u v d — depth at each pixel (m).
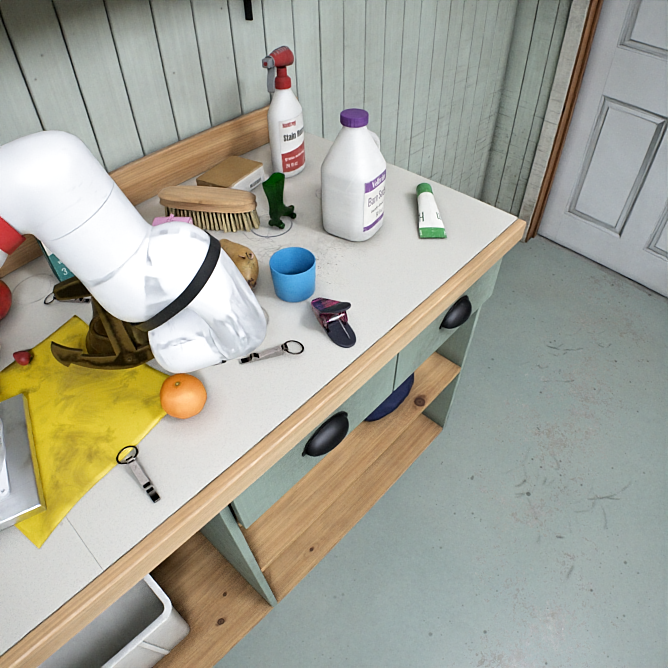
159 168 0.973
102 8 0.725
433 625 1.205
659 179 1.795
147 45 0.822
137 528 0.516
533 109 1.923
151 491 0.542
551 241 2.362
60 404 0.632
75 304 0.773
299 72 1.130
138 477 0.550
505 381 1.764
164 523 0.520
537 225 2.319
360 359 0.681
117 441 0.592
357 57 1.245
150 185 0.979
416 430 1.508
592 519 1.385
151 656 0.995
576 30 1.591
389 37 1.291
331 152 0.777
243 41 0.969
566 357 1.837
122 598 1.156
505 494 1.460
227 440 0.595
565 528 1.372
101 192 0.352
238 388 0.650
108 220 0.362
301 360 0.682
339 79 1.243
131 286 0.400
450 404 1.416
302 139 1.003
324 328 0.710
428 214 0.896
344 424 0.752
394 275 0.804
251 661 1.150
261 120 1.106
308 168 1.064
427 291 0.776
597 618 1.184
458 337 1.223
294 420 0.613
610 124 1.816
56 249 0.360
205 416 0.620
